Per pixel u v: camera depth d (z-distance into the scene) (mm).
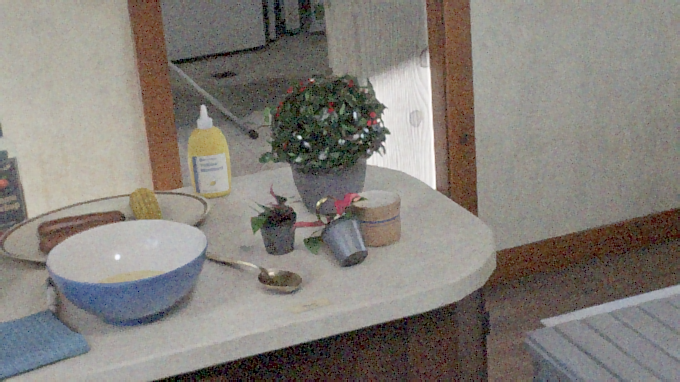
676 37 3958
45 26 3194
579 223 4030
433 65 3727
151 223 1889
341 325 1777
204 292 1860
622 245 4107
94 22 3239
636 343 2006
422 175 2596
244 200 2214
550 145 3897
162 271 1871
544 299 3835
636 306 2143
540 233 3983
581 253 4052
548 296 3853
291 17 7362
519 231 3949
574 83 3862
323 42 7179
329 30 2566
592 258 4075
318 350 1826
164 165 3411
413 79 2521
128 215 2166
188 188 2295
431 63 3737
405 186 2221
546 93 3834
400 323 1867
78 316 1813
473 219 2052
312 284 1859
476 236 1984
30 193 3309
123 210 2180
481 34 3686
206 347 1705
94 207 2183
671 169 4108
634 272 3970
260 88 6350
